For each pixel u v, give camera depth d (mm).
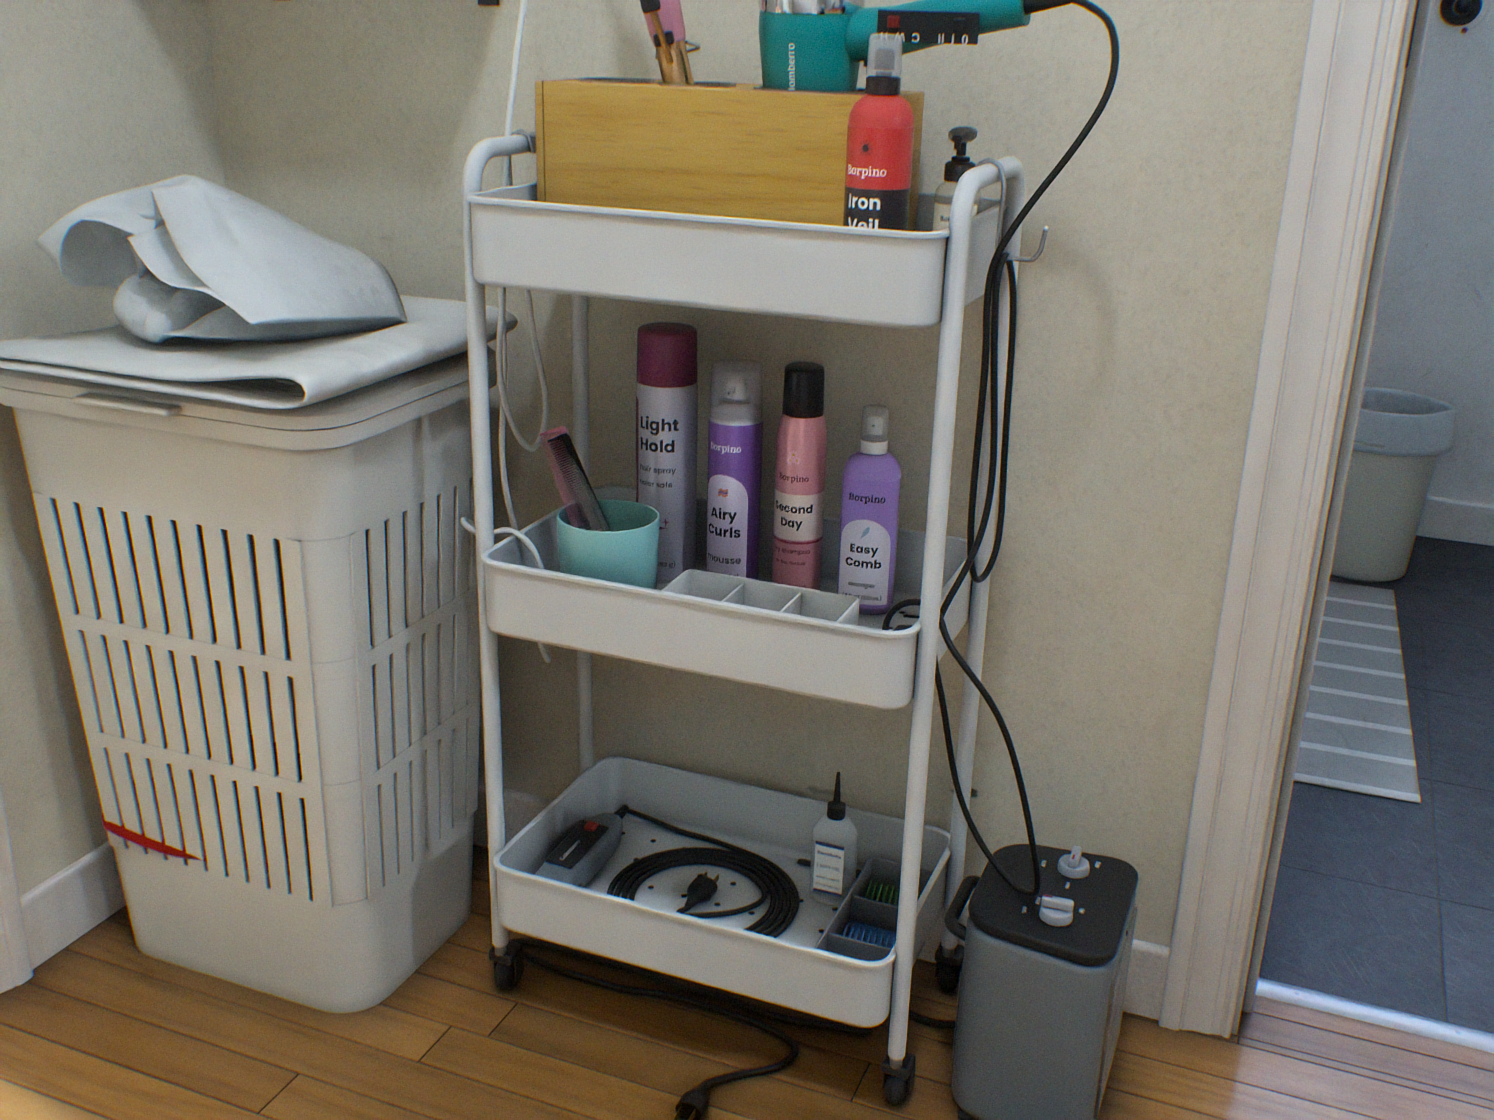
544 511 1546
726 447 1334
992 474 1161
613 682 1583
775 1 1132
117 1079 1334
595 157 1218
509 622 1274
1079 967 1206
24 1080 1329
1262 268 1202
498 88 1412
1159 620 1330
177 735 1367
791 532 1339
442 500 1363
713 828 1555
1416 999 1493
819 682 1175
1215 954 1403
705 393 1431
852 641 1152
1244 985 1413
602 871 1487
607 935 1345
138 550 1298
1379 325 2782
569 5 1358
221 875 1416
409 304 1416
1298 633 1279
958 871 1419
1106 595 1341
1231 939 1395
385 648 1323
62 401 1258
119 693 1377
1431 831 1809
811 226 1054
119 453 1264
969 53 1236
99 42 1387
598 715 1604
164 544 1283
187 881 1439
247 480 1219
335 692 1288
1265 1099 1348
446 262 1495
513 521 1351
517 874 1359
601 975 1496
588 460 1437
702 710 1550
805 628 1164
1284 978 1521
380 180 1494
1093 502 1318
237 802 1454
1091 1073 1241
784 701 1508
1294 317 1192
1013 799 1444
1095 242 1246
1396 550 2596
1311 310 1189
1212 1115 1327
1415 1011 1475
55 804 1484
